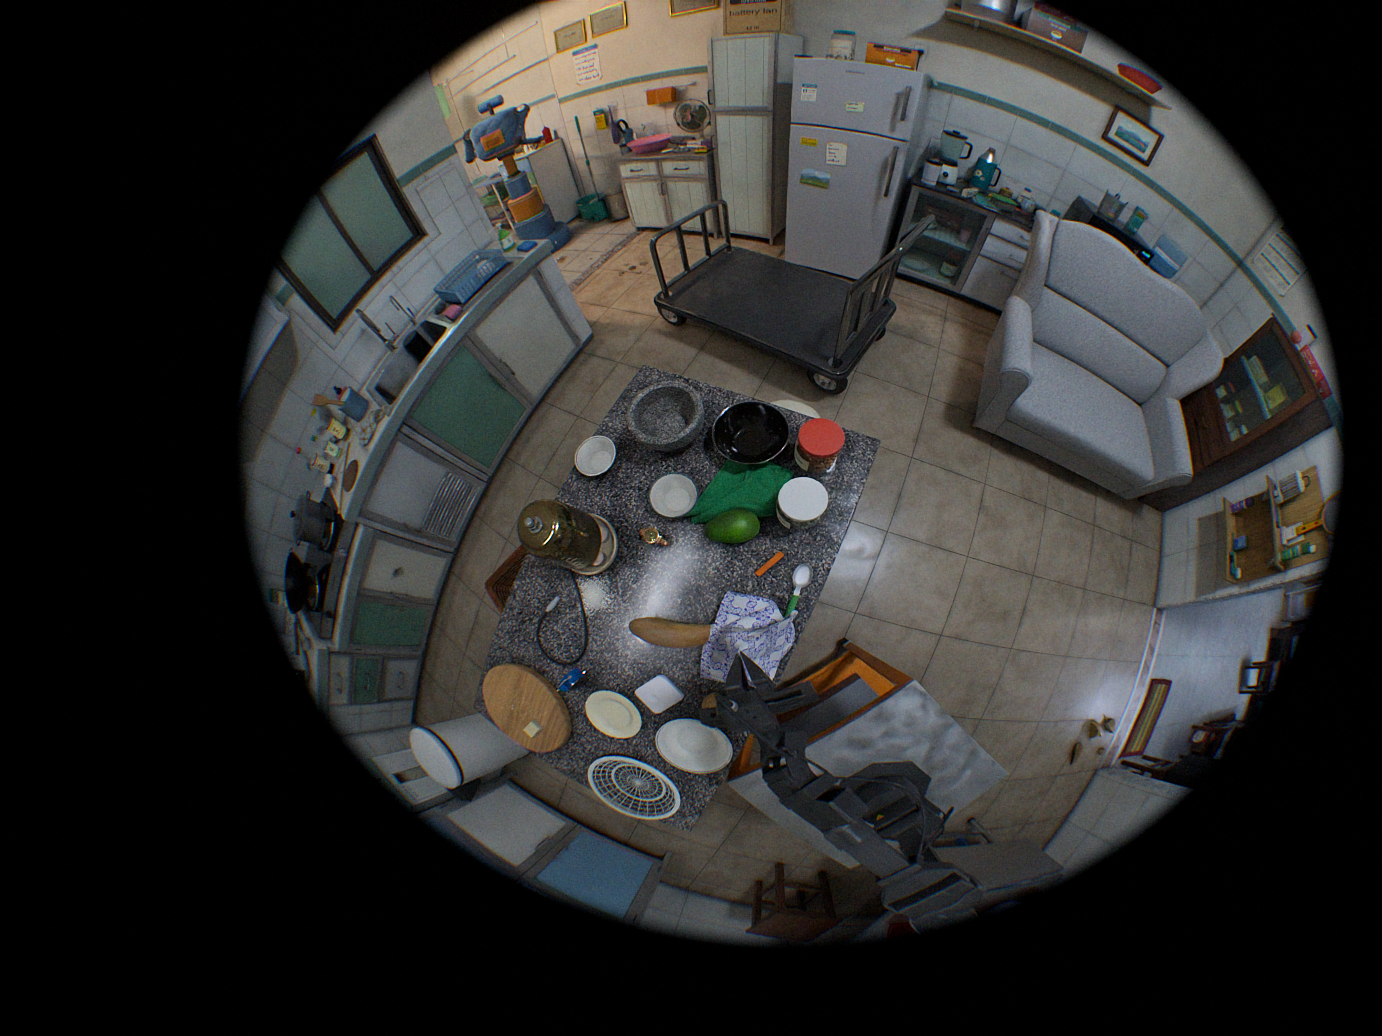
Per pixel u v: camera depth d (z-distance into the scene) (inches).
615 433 30.90
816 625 52.84
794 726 35.27
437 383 39.27
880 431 68.30
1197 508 47.87
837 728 21.86
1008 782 35.31
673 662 22.75
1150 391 53.98
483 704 17.94
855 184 59.69
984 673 48.12
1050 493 63.55
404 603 35.76
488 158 51.49
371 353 33.39
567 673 19.19
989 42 23.61
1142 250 43.36
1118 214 42.76
